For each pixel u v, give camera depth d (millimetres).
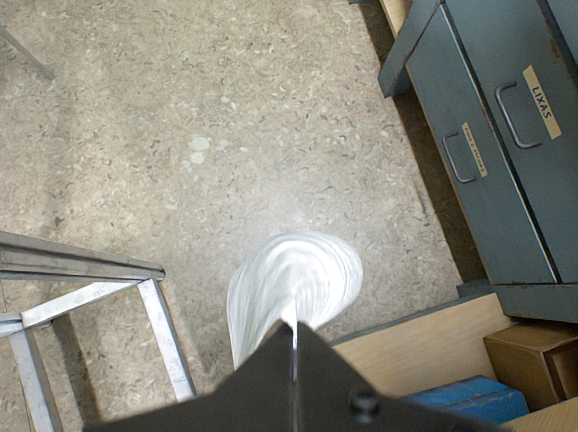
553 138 616
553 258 696
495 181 792
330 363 101
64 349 1069
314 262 193
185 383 929
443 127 921
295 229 1131
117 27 1224
